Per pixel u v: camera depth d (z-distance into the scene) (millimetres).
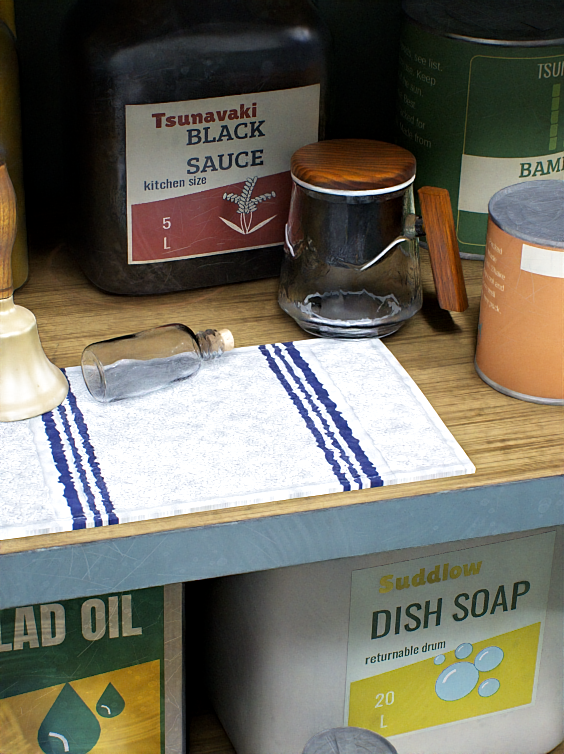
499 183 1345
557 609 1458
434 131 1345
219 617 1511
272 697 1425
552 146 1341
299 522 1073
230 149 1268
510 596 1429
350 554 1095
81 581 1048
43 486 1076
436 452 1122
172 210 1274
